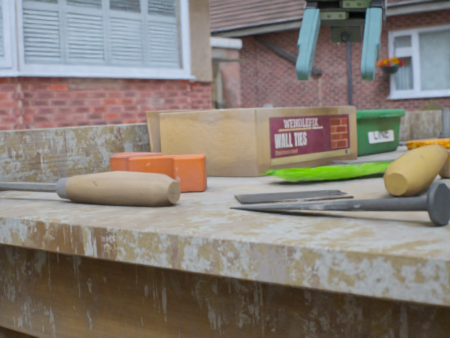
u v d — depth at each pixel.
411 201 0.357
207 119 0.719
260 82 16.685
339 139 0.831
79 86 6.835
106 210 0.478
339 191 0.517
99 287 0.495
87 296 0.505
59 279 0.525
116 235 0.401
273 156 0.709
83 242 0.422
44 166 0.704
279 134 0.718
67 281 0.519
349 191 0.526
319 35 15.518
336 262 0.308
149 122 0.777
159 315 0.458
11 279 0.569
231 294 0.416
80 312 0.512
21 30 6.274
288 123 0.733
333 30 0.697
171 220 0.415
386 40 14.481
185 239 0.366
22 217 0.464
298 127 0.750
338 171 0.602
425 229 0.341
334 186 0.568
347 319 0.365
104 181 0.503
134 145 0.803
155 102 7.676
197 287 0.433
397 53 14.380
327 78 15.487
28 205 0.531
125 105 7.332
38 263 0.541
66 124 6.715
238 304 0.413
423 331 0.338
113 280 0.484
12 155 0.673
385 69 14.095
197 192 0.571
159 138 0.787
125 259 0.398
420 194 0.485
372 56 0.600
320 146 0.792
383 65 14.096
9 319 0.577
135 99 7.435
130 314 0.476
